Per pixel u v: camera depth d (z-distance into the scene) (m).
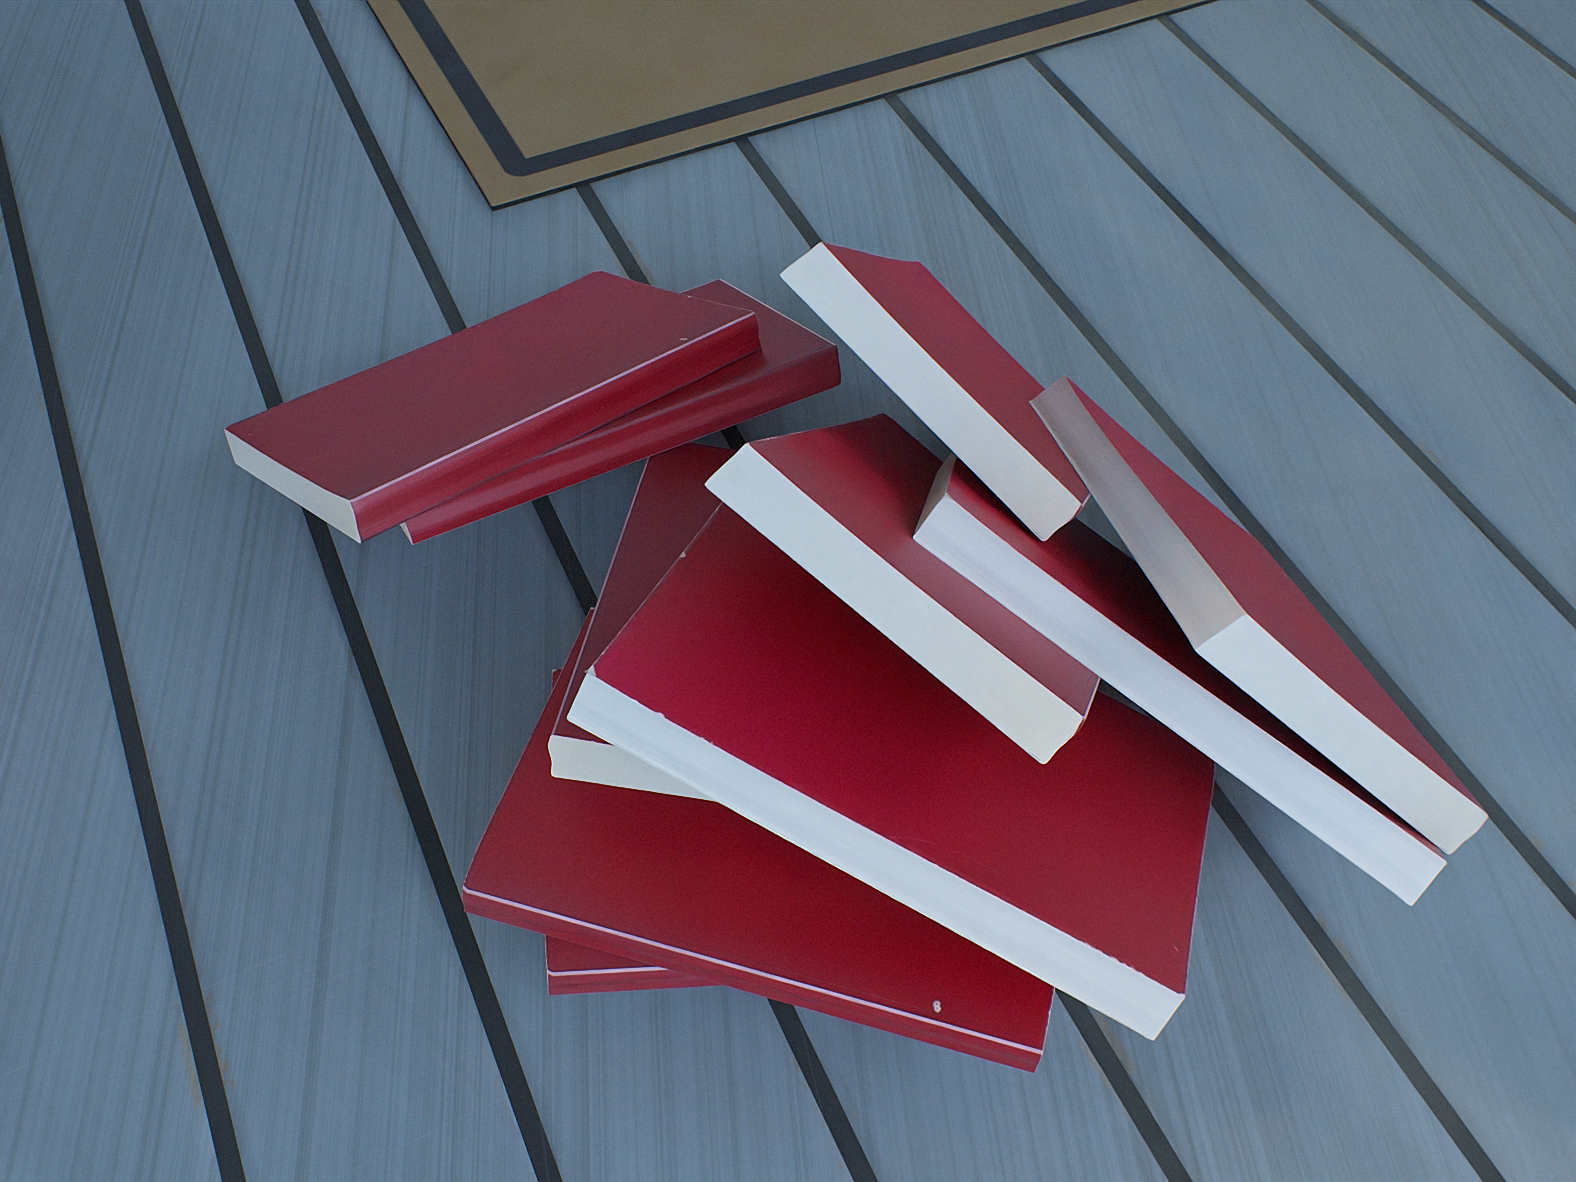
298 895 0.527
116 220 0.749
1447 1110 0.485
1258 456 0.657
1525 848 0.542
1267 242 0.745
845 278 0.479
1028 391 0.595
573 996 0.505
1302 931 0.522
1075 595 0.447
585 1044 0.495
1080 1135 0.478
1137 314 0.713
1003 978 0.457
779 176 0.775
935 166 0.781
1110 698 0.502
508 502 0.573
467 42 0.838
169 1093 0.484
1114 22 0.855
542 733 0.508
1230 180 0.775
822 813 0.415
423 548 0.622
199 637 0.594
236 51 0.839
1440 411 0.675
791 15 0.857
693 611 0.458
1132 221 0.754
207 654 0.589
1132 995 0.411
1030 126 0.802
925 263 0.734
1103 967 0.410
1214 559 0.465
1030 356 0.695
